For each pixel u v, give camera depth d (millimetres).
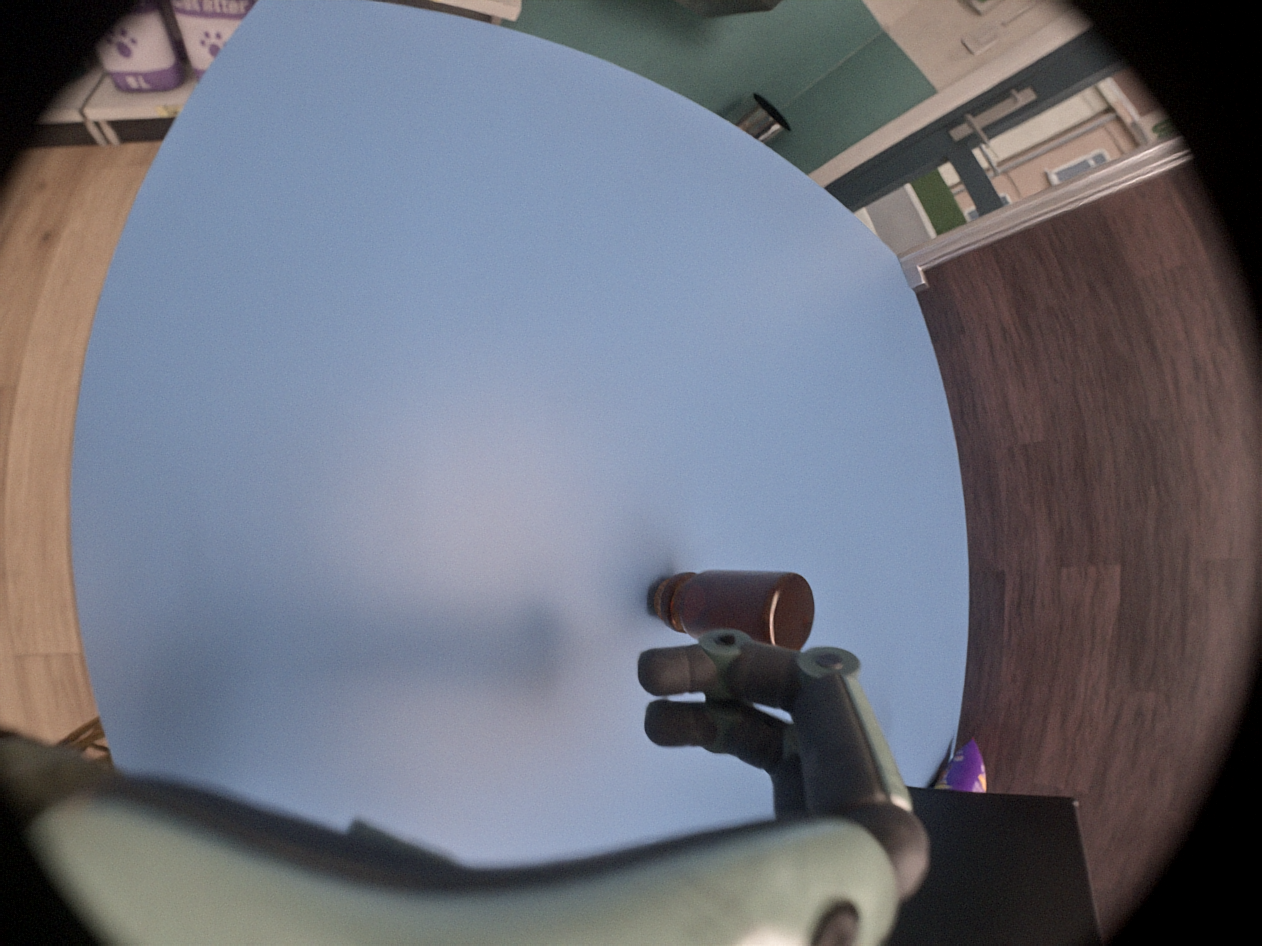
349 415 104
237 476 85
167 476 72
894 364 323
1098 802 192
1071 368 271
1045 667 305
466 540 118
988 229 308
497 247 133
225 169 78
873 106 751
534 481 131
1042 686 304
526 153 144
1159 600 181
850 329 275
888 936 91
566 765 123
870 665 235
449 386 120
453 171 126
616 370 153
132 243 61
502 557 123
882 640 247
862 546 237
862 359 277
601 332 151
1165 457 178
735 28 711
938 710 339
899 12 510
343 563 99
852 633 222
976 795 144
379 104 110
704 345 179
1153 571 191
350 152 104
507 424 129
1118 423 226
